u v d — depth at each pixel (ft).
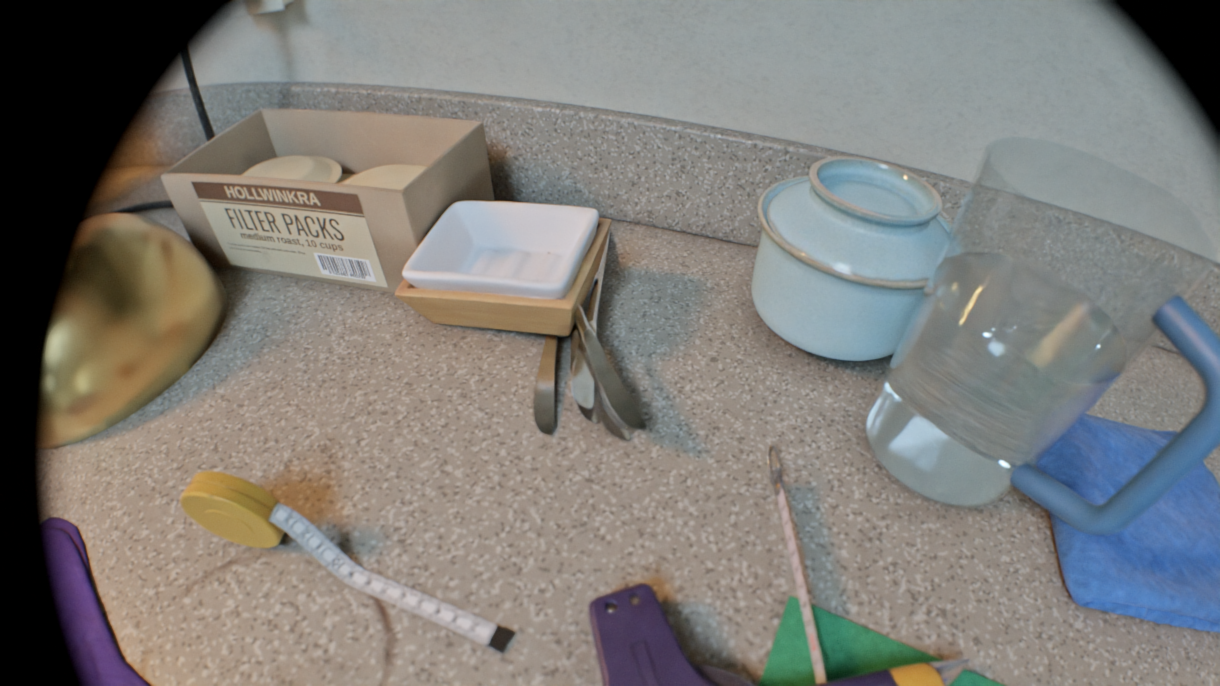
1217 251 1.260
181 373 1.091
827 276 1.049
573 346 1.197
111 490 0.905
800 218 1.088
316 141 1.434
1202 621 0.897
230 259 1.311
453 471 1.005
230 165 1.332
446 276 1.100
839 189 1.142
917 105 1.238
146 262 1.008
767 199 1.196
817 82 1.255
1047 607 0.926
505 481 1.001
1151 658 0.872
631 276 1.428
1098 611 0.926
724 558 0.940
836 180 1.172
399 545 0.904
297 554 0.874
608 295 1.370
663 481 1.030
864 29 1.142
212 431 1.012
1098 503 1.002
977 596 0.931
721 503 1.010
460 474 1.002
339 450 1.012
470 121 1.338
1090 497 1.006
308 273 1.306
